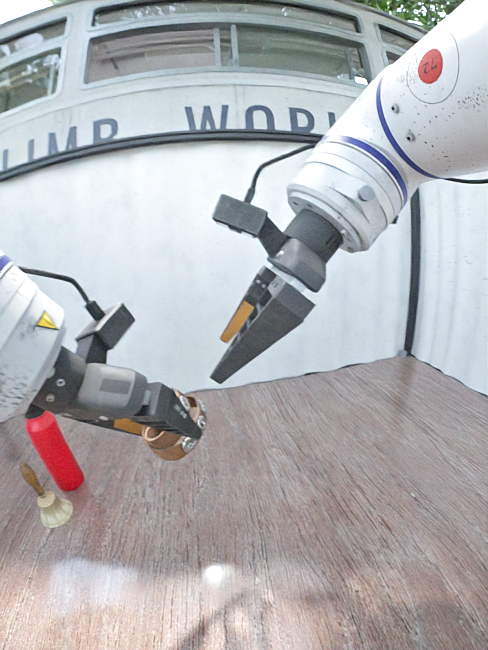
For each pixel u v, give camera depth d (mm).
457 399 649
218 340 853
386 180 160
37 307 121
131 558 303
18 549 255
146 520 388
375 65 766
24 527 306
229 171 721
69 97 640
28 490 401
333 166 166
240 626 203
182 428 190
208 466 540
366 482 446
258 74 738
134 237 727
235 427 681
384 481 438
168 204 717
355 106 162
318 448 571
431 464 446
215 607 233
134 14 768
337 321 918
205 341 858
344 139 162
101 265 726
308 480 478
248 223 194
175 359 839
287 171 751
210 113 760
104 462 535
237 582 275
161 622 201
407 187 168
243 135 664
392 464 478
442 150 109
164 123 748
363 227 175
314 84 770
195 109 750
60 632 148
